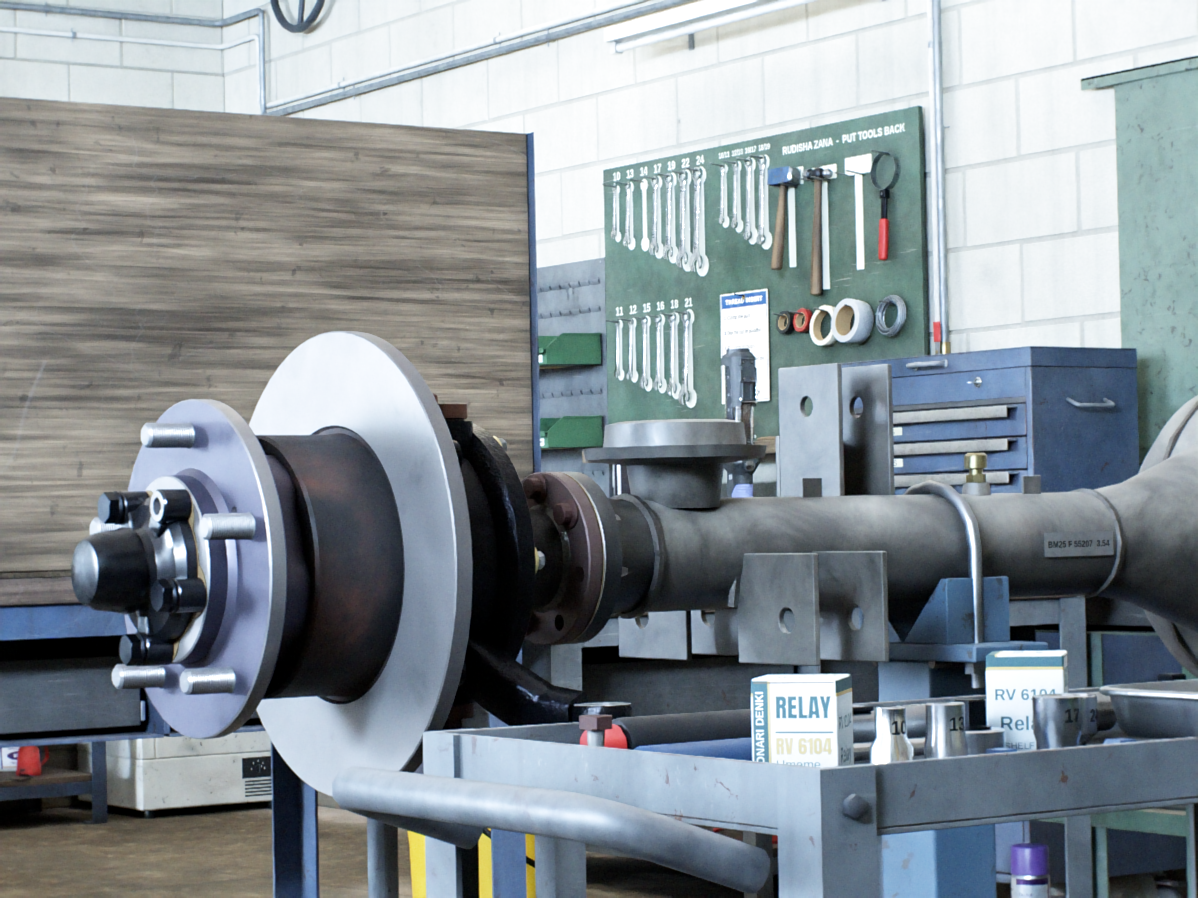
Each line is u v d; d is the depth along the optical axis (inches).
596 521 73.85
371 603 68.85
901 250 282.78
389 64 369.69
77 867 320.45
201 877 308.71
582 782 57.13
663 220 316.42
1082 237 263.75
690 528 76.42
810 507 79.24
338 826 358.92
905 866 82.03
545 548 73.91
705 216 309.91
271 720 74.73
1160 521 85.95
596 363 327.34
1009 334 272.00
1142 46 257.33
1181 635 90.54
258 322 139.40
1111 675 246.72
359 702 70.84
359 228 142.73
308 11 387.71
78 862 325.34
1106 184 261.18
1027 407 244.63
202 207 137.93
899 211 283.02
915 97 283.44
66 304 133.82
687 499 76.67
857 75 290.93
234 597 67.70
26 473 132.42
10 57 390.81
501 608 70.92
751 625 76.86
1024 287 270.24
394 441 69.36
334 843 339.50
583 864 153.65
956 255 278.23
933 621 81.00
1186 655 90.93
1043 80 268.06
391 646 69.67
